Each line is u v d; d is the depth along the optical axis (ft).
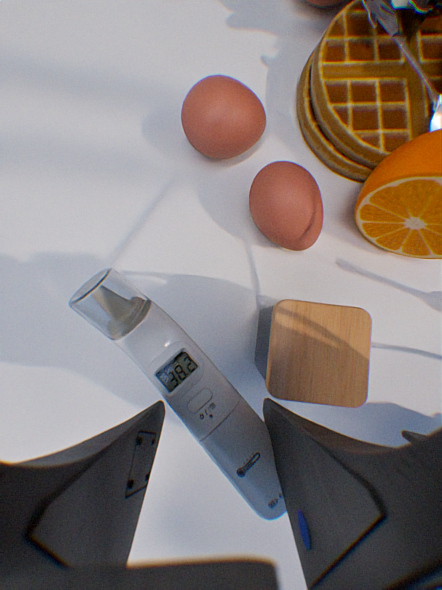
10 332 0.715
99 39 0.799
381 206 0.586
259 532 0.668
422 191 0.496
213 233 0.742
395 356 0.711
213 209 0.749
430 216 0.536
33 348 0.711
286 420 0.312
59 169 0.760
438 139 0.467
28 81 0.786
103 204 0.750
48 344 0.712
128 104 0.779
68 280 0.729
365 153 0.652
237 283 0.729
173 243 0.739
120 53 0.795
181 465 0.683
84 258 0.735
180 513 0.672
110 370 0.706
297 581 0.657
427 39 0.666
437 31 0.672
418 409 0.698
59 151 0.765
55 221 0.745
